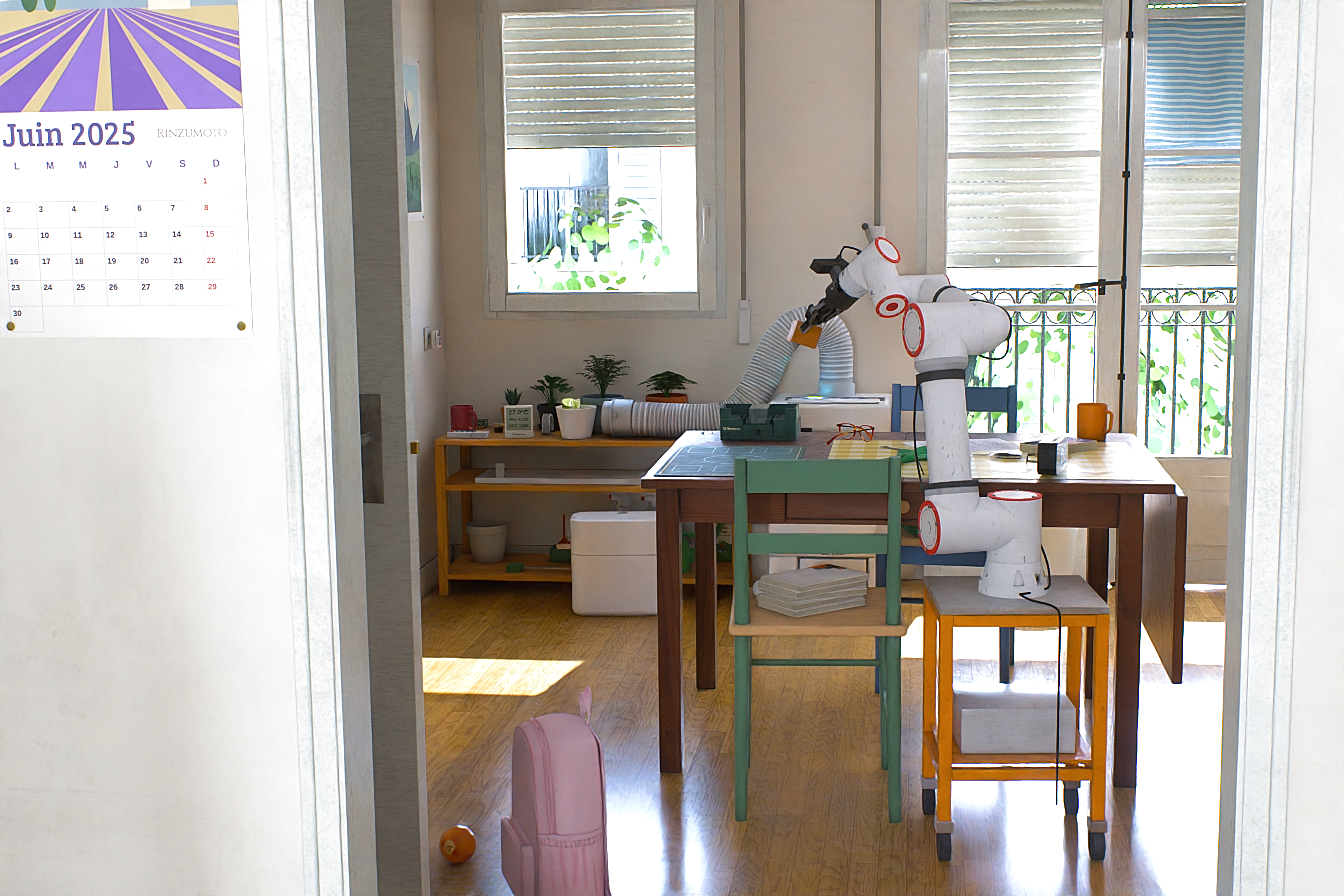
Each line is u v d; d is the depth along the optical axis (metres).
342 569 1.937
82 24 1.866
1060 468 4.320
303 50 1.834
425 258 6.428
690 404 6.282
